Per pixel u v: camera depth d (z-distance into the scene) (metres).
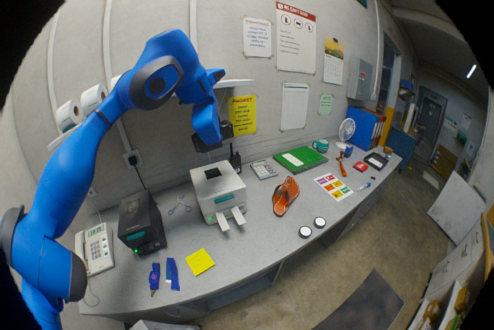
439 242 0.861
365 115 0.962
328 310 0.777
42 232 0.073
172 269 0.418
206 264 0.442
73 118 0.260
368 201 0.968
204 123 0.320
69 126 0.257
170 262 0.431
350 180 0.781
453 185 0.777
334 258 1.125
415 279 0.701
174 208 0.642
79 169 0.149
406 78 1.535
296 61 0.684
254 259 0.470
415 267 0.799
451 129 1.493
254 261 0.464
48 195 0.094
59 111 0.204
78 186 0.148
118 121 0.460
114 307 0.260
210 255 0.480
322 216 0.599
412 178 1.959
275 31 0.537
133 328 0.248
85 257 0.341
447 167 1.784
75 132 0.157
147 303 0.313
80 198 0.158
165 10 0.290
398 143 1.947
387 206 1.521
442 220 0.960
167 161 0.690
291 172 0.845
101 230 0.443
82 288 0.103
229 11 0.401
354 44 0.741
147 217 0.423
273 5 0.432
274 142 0.947
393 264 0.928
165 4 0.269
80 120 0.306
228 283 0.403
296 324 0.732
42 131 0.219
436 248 0.826
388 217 1.384
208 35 0.447
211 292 0.383
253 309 0.851
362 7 0.502
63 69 0.173
